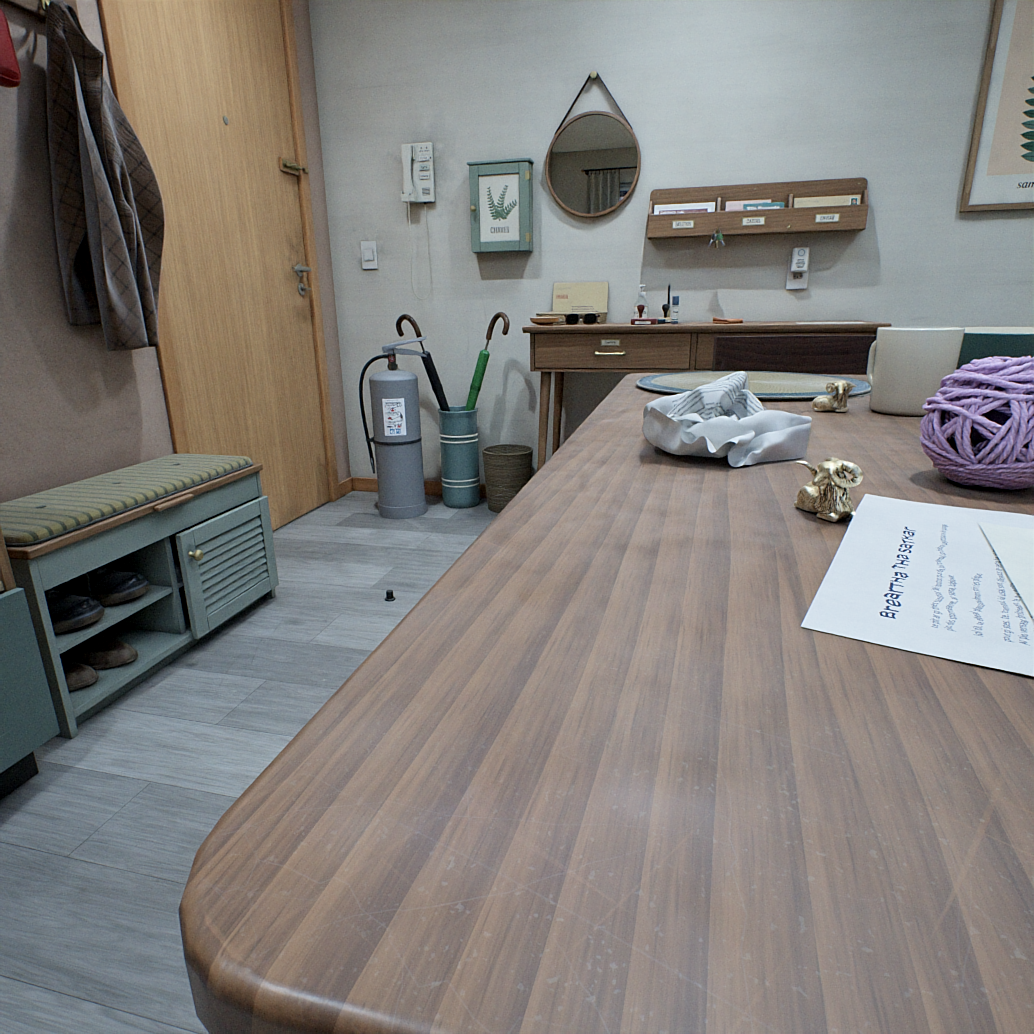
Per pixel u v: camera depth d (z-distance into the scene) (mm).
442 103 2712
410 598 2085
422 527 2759
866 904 138
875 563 316
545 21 2537
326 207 2954
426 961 128
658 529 371
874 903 138
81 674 1500
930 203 2402
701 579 302
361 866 150
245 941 132
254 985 125
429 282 2941
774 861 149
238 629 1900
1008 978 123
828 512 377
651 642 247
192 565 1717
